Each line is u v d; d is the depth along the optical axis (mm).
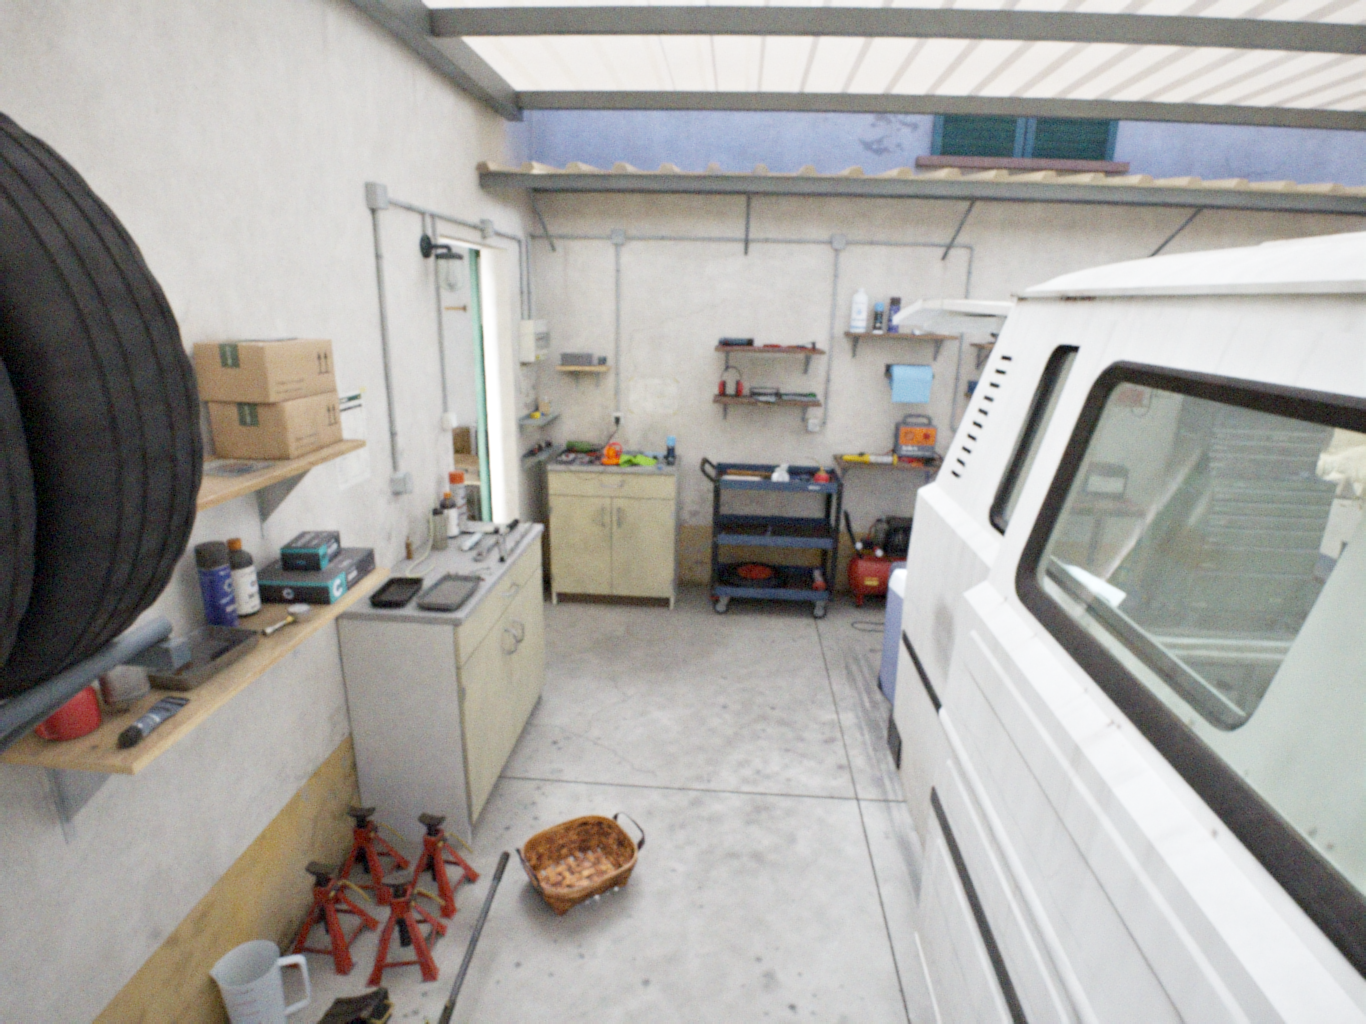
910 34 2384
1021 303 1867
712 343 4375
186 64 1533
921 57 2853
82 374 607
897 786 2843
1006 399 1801
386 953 1958
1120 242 4065
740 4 2395
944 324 2670
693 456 4576
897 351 4317
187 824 1641
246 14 1711
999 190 3199
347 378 2275
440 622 2235
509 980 1979
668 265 4267
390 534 2615
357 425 2347
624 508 4249
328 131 2094
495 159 3534
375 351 2445
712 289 4288
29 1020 1244
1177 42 2334
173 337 712
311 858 2162
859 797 2774
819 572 4576
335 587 1817
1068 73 2964
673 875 2372
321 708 2199
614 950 2085
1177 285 1169
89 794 1298
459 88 3042
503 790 2764
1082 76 3092
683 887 2323
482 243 3420
